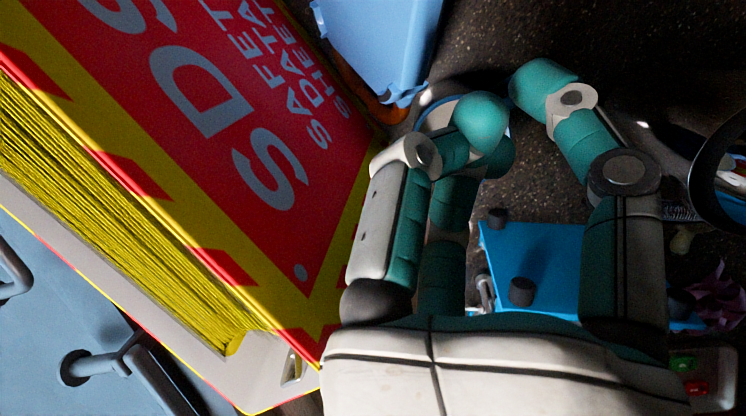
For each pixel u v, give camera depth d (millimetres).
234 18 260
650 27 333
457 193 152
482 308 407
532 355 70
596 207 113
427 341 82
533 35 352
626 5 329
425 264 158
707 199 223
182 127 159
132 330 360
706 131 212
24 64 117
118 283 157
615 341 94
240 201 164
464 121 136
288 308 152
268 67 262
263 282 149
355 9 281
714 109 215
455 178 151
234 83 213
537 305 316
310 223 199
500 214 420
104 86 137
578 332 76
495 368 72
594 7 334
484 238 411
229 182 164
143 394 407
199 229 137
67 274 340
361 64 318
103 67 142
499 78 373
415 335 84
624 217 105
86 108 126
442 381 77
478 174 150
